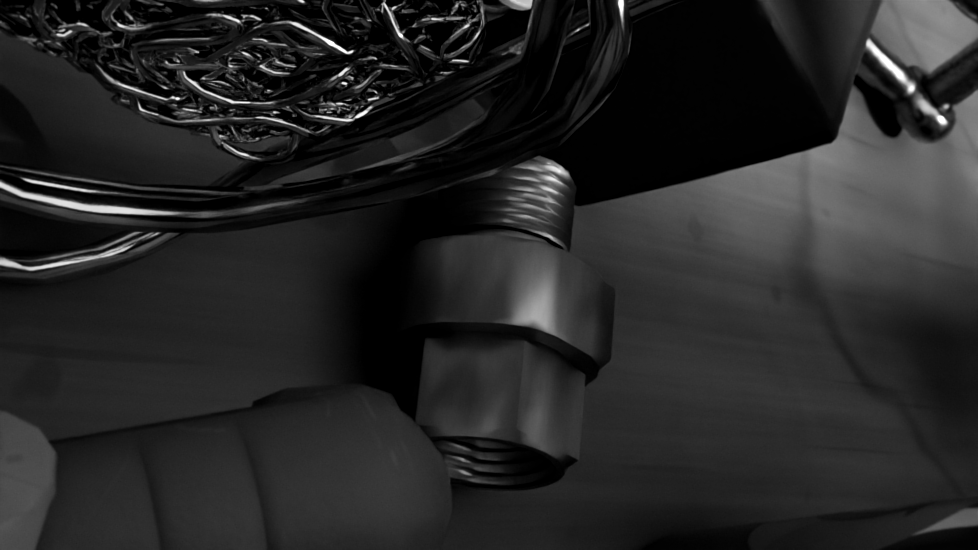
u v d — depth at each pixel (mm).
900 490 365
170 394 209
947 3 446
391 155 252
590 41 152
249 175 192
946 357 398
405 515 97
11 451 93
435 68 160
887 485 360
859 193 379
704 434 306
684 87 260
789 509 325
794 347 340
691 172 270
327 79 163
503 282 225
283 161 178
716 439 309
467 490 251
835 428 347
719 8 248
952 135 430
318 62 163
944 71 390
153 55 161
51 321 197
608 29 150
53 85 205
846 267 366
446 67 160
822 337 351
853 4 272
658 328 301
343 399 101
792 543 258
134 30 155
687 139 266
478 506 252
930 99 391
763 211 341
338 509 95
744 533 271
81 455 94
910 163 405
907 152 405
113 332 204
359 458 97
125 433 97
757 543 263
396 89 168
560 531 267
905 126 392
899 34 416
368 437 98
